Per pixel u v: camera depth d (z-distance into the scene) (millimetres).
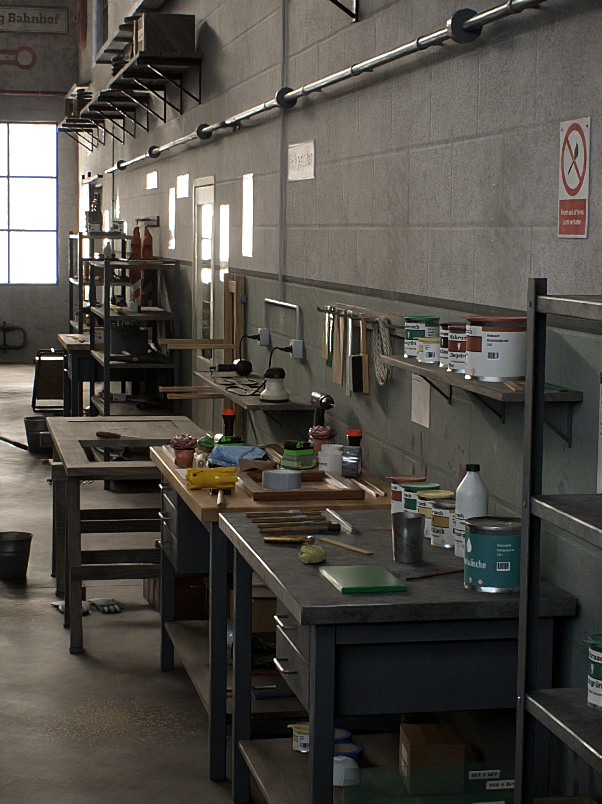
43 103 21765
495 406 4666
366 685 4017
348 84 6425
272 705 5507
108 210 17331
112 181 16511
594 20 3906
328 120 6785
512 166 4504
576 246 4036
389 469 5847
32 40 21657
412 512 4458
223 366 8331
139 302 13598
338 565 4346
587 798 3845
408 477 5090
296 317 7476
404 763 4736
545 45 4238
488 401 4729
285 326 7736
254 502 5341
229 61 9316
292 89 7326
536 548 3082
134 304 11897
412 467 5544
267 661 5970
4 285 21908
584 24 3969
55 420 8421
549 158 4217
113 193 16522
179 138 11523
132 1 14696
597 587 3918
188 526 6190
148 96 13318
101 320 13695
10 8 21551
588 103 3949
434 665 4044
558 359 4165
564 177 4102
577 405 4038
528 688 3107
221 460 6130
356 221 6312
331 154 6734
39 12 21625
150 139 13336
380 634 3960
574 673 4071
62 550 8089
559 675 4175
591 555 3954
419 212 5433
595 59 3902
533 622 3096
